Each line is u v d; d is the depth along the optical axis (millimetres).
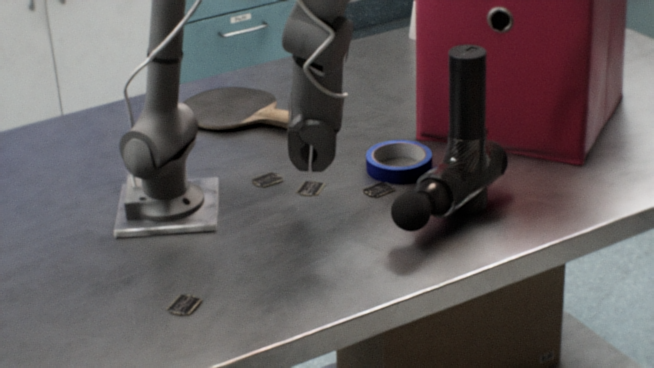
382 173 1760
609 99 1899
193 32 3780
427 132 1872
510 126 1806
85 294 1533
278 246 1619
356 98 2040
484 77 1591
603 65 1799
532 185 1739
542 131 1784
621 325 2970
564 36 1701
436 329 2273
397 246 1606
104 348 1426
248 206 1721
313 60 1468
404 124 1940
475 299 2291
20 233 1680
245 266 1578
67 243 1650
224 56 3871
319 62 1476
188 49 3795
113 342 1436
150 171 1624
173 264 1590
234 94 2049
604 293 3100
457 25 1763
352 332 1470
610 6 1802
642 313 3011
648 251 3272
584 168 1779
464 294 1543
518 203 1694
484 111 1615
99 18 3599
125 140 1627
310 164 1830
